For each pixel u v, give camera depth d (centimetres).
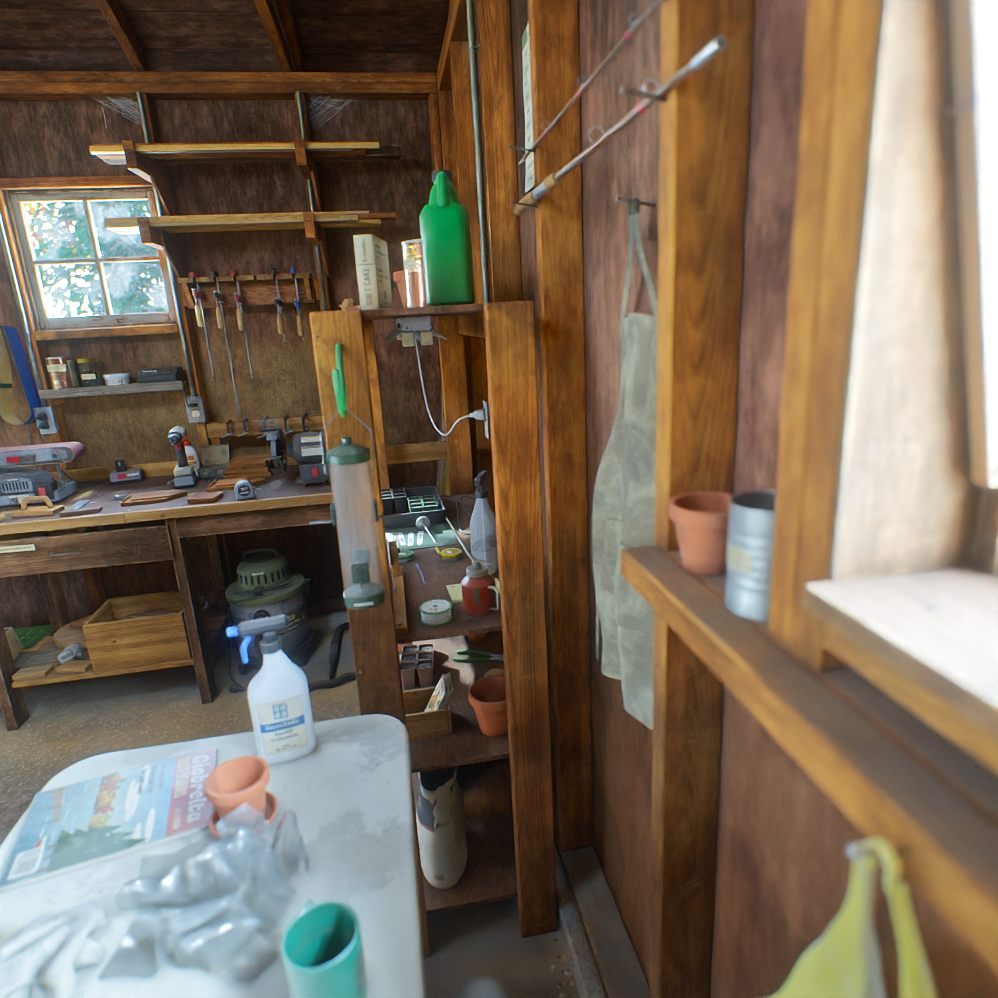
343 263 290.9
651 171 94.4
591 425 135.1
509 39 170.8
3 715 247.7
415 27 260.5
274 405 301.5
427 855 155.0
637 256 102.5
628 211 94.5
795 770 72.6
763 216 68.4
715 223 71.1
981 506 49.6
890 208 42.6
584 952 144.9
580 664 153.4
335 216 255.4
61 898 85.3
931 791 39.4
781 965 79.9
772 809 78.4
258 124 271.3
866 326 44.5
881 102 40.7
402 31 261.9
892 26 39.6
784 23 62.0
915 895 56.2
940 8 39.8
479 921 160.3
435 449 248.4
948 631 41.7
